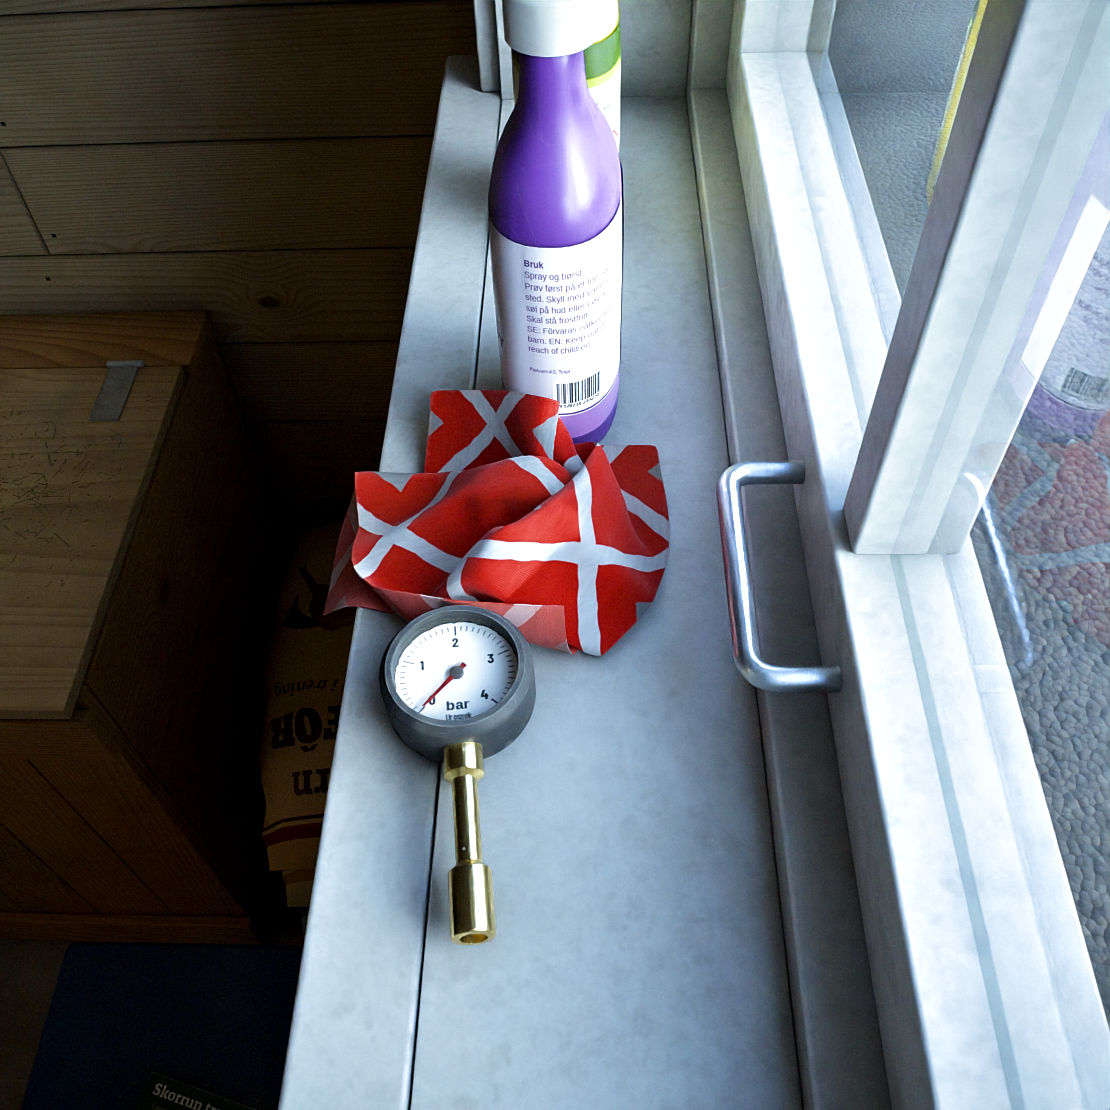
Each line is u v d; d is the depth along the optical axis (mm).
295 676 1333
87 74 1081
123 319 1319
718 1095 332
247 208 1207
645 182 645
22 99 1104
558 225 403
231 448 1422
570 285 422
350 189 1185
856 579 374
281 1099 337
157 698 1173
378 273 1277
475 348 557
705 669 430
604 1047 342
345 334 1355
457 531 461
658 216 623
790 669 374
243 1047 1120
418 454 510
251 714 1500
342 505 1629
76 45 1056
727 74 661
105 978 1169
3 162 1166
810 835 366
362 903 375
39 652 1010
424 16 1029
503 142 411
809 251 491
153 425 1197
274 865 1280
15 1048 1537
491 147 675
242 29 1042
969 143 259
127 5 1024
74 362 1272
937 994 287
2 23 1039
